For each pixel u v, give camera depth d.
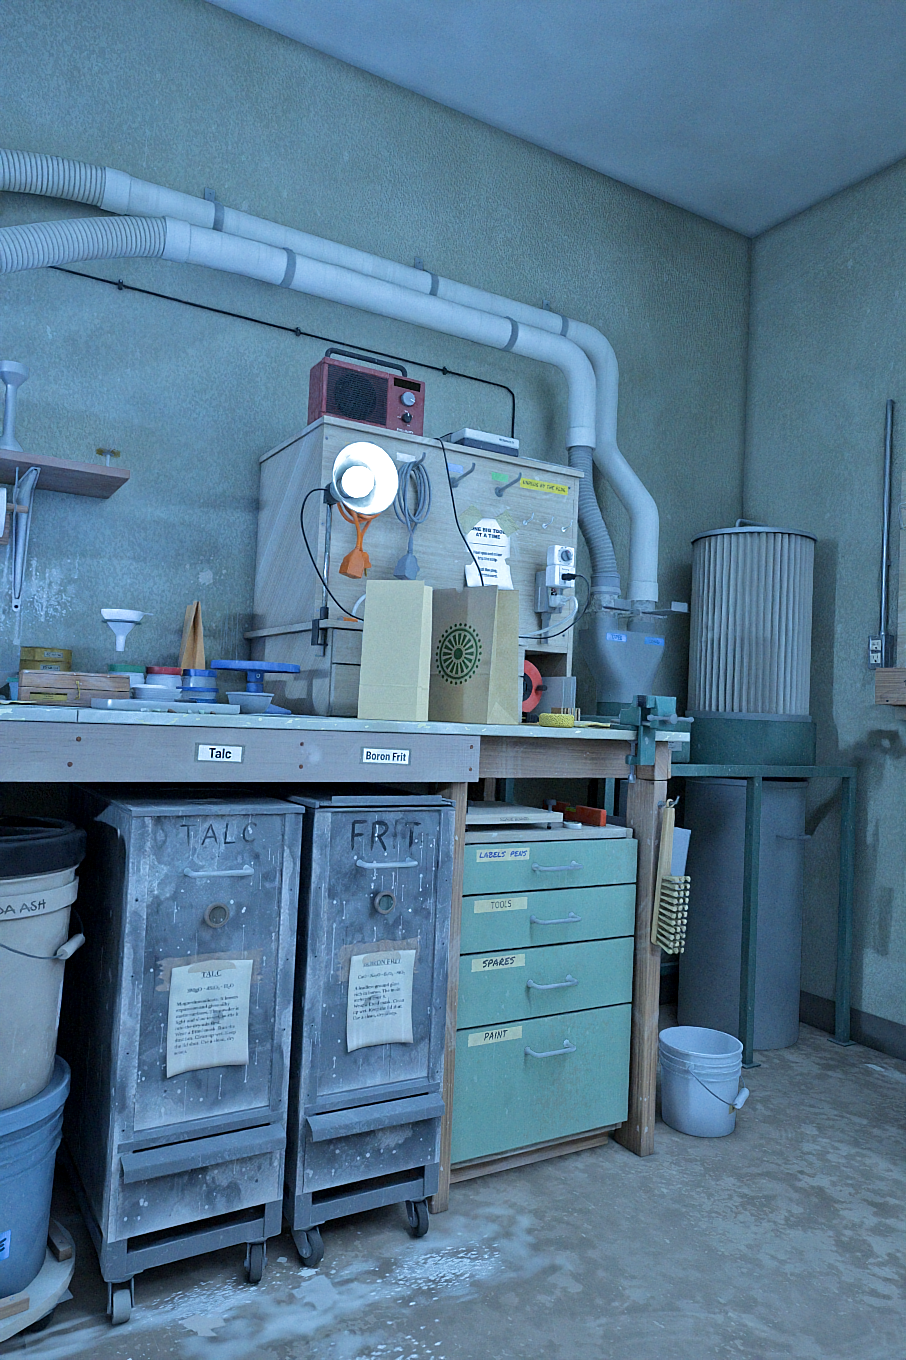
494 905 1.836
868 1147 2.083
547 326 2.724
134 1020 1.398
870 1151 2.064
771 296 3.230
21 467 1.900
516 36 2.386
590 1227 1.703
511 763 1.891
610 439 2.835
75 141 2.154
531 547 2.294
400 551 2.106
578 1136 1.963
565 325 2.750
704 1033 2.267
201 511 2.295
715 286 3.225
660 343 3.090
